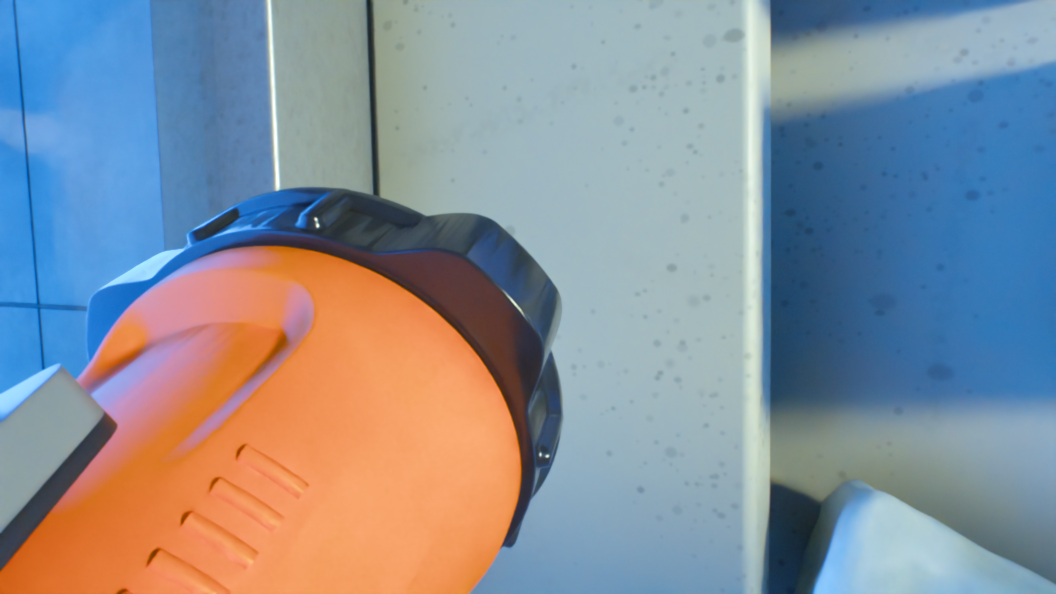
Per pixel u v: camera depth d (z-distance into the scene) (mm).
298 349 82
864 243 239
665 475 209
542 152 218
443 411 88
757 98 194
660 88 201
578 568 224
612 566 219
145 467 68
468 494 90
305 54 217
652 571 213
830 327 245
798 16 242
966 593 196
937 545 201
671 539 210
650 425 210
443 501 85
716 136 196
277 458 72
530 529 230
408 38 235
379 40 240
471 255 93
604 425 216
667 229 203
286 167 211
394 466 81
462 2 226
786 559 257
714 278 199
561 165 216
